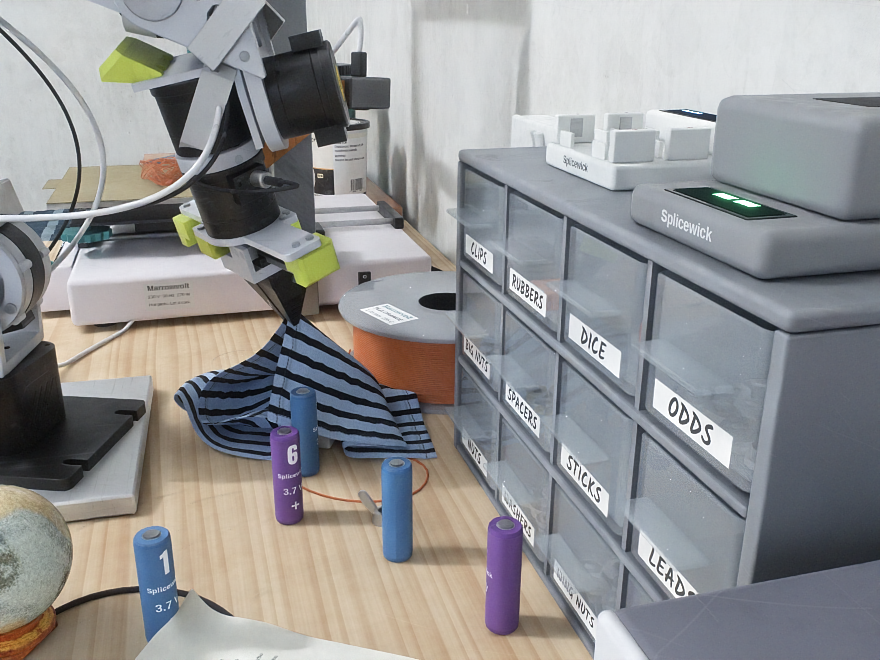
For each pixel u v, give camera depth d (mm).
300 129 571
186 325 937
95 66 2817
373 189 1549
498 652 462
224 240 600
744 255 313
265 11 598
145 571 446
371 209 1184
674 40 642
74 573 525
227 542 556
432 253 1220
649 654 231
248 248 603
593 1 760
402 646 466
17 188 2875
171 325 936
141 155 2947
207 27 523
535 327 491
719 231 327
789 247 305
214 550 548
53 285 943
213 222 596
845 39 479
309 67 553
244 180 573
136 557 446
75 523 575
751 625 242
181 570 528
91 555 542
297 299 649
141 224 1019
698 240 341
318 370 673
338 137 579
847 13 475
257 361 682
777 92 537
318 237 571
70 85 612
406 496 522
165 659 452
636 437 391
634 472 397
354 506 597
